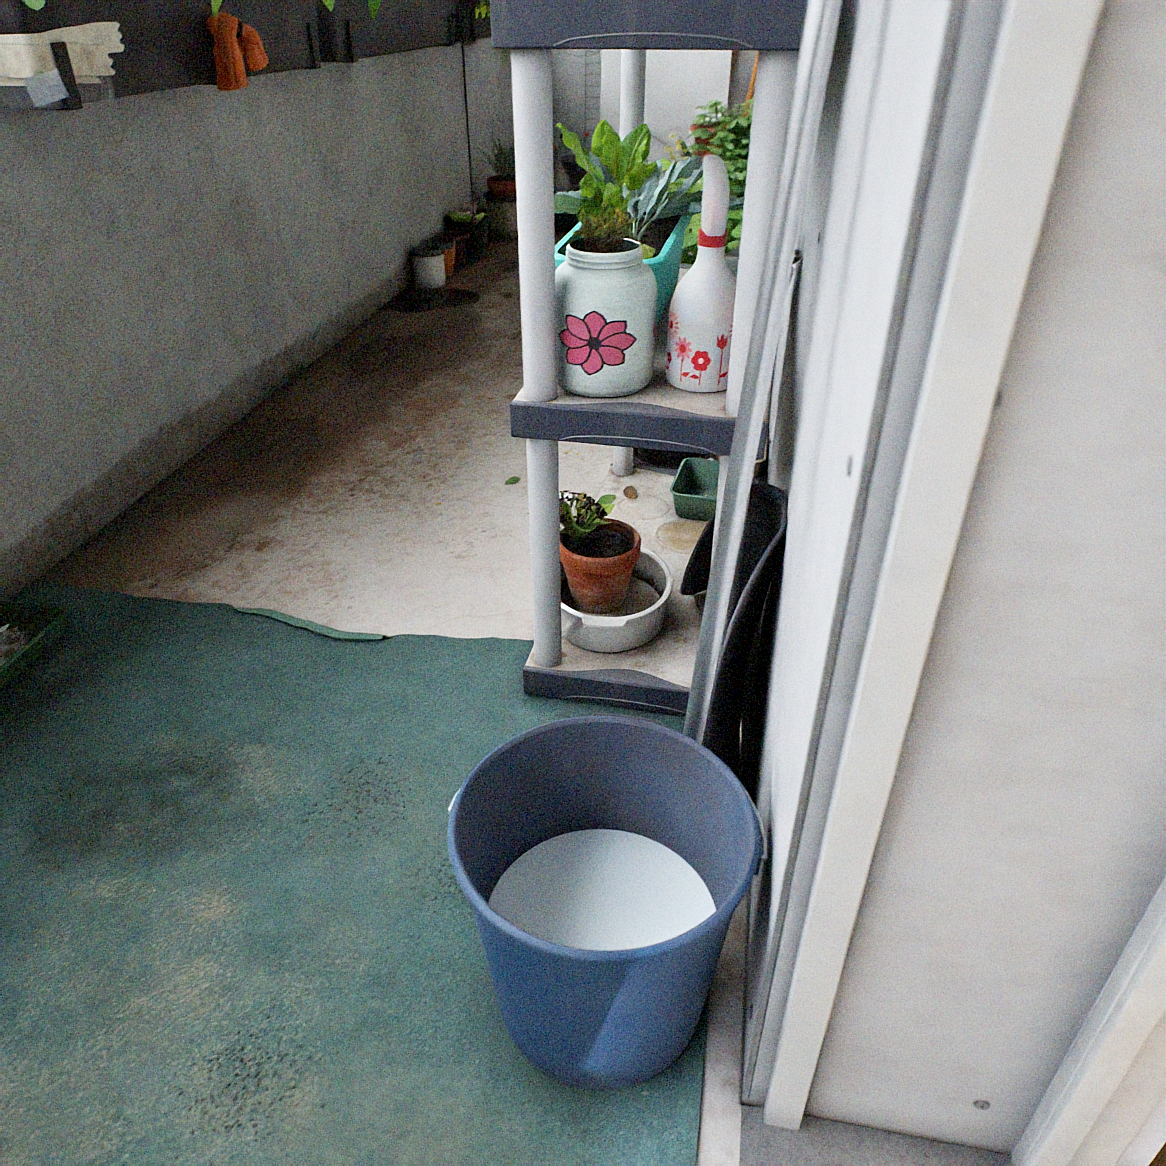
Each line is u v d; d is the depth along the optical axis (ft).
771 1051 2.697
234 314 7.316
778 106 2.943
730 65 14.080
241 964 3.304
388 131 9.894
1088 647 1.745
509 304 10.296
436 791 4.011
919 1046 2.542
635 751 3.150
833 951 2.308
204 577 5.517
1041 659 1.780
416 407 7.758
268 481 6.596
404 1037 3.069
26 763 4.167
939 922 2.249
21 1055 3.024
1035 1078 2.519
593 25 2.893
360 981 3.245
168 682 4.654
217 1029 3.098
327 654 4.851
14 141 5.013
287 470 6.747
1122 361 1.449
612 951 2.354
